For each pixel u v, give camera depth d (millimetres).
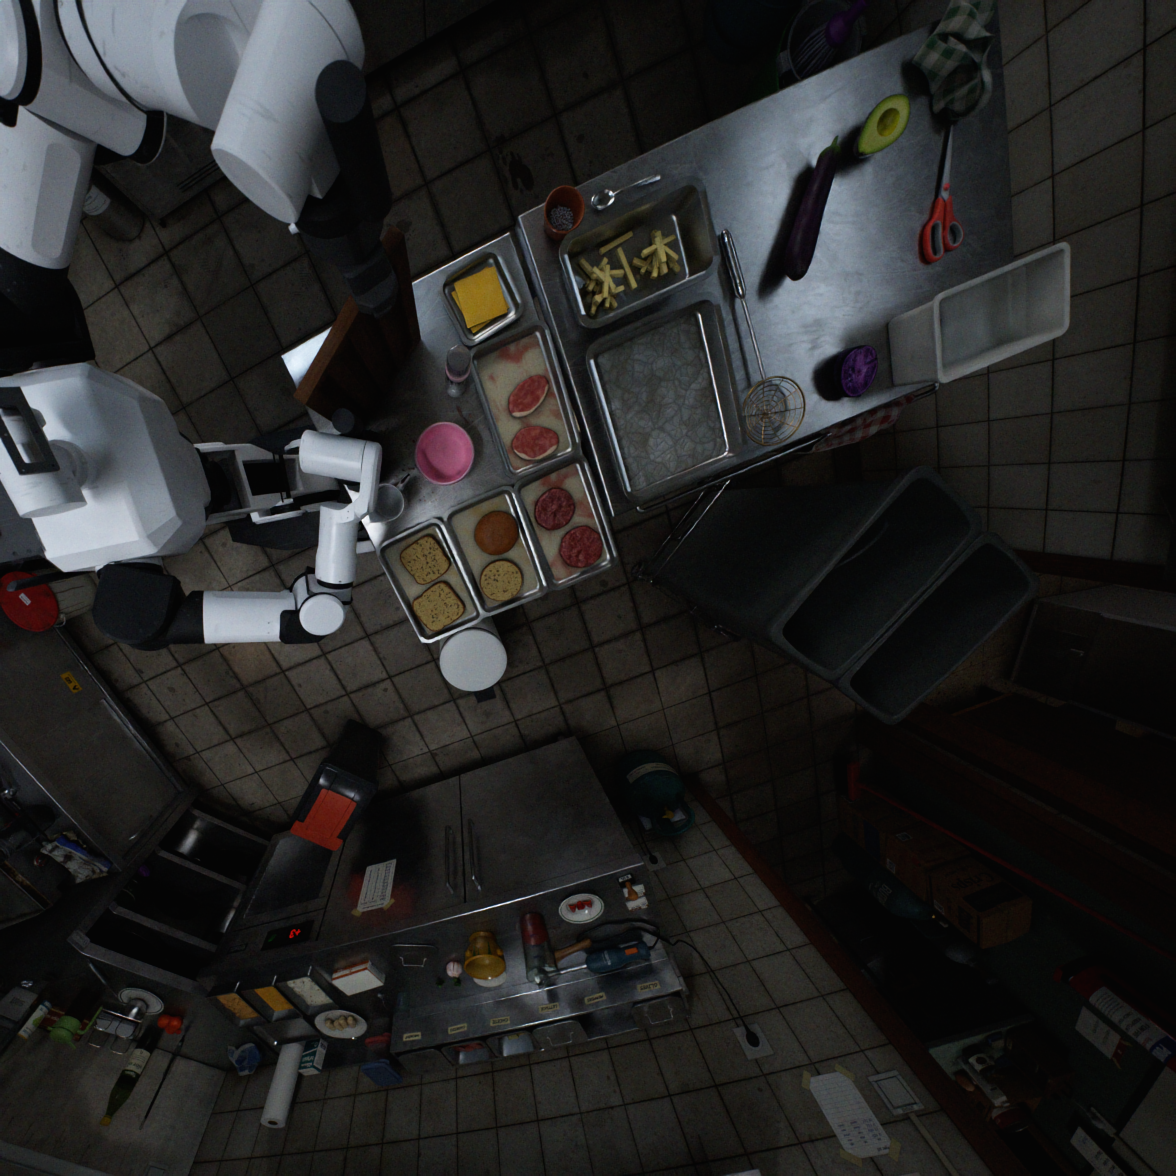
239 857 2281
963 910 1585
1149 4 602
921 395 801
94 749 1868
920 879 1775
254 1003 1449
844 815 2176
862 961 2098
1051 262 596
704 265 651
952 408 1209
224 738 2149
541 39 1174
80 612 1815
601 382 754
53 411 469
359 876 1667
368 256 388
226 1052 1672
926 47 545
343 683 2011
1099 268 808
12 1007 1495
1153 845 1070
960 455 1239
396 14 1010
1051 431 1004
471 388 804
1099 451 929
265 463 1003
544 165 1293
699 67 1183
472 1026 1360
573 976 1375
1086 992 1246
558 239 673
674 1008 1242
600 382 754
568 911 1264
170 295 1453
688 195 616
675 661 1925
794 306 702
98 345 1514
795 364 735
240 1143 1460
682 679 1957
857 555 1084
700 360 733
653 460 800
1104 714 1561
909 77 577
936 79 560
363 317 526
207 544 1785
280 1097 1450
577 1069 1295
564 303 715
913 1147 871
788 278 687
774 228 662
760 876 1574
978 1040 1676
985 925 1509
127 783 1955
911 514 956
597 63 1191
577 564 910
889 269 674
